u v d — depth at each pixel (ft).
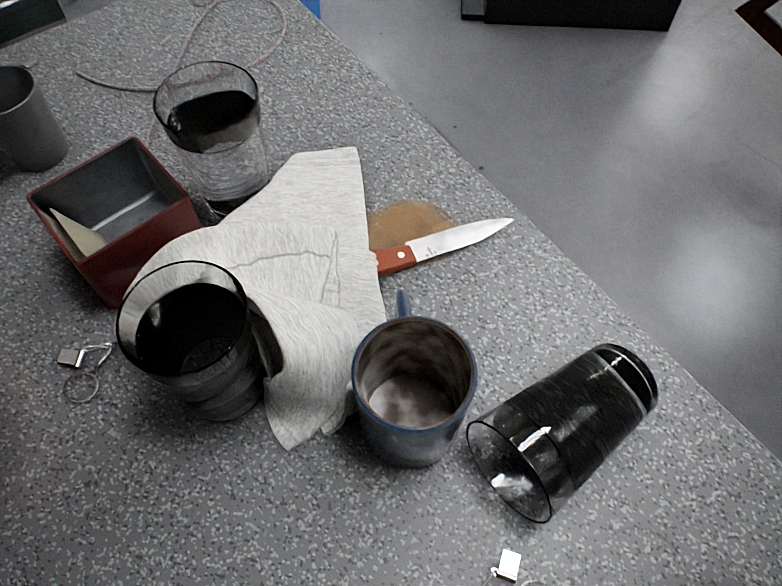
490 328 1.674
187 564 1.381
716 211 5.550
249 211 1.733
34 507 1.443
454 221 1.853
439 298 1.721
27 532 1.415
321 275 1.564
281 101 2.108
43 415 1.555
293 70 2.185
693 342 4.902
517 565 1.363
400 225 1.843
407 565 1.379
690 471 1.480
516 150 5.920
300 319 1.376
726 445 1.511
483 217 1.860
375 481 1.471
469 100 6.258
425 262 1.778
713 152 5.902
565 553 1.390
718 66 6.505
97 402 1.572
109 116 2.076
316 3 6.545
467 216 1.862
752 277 5.202
